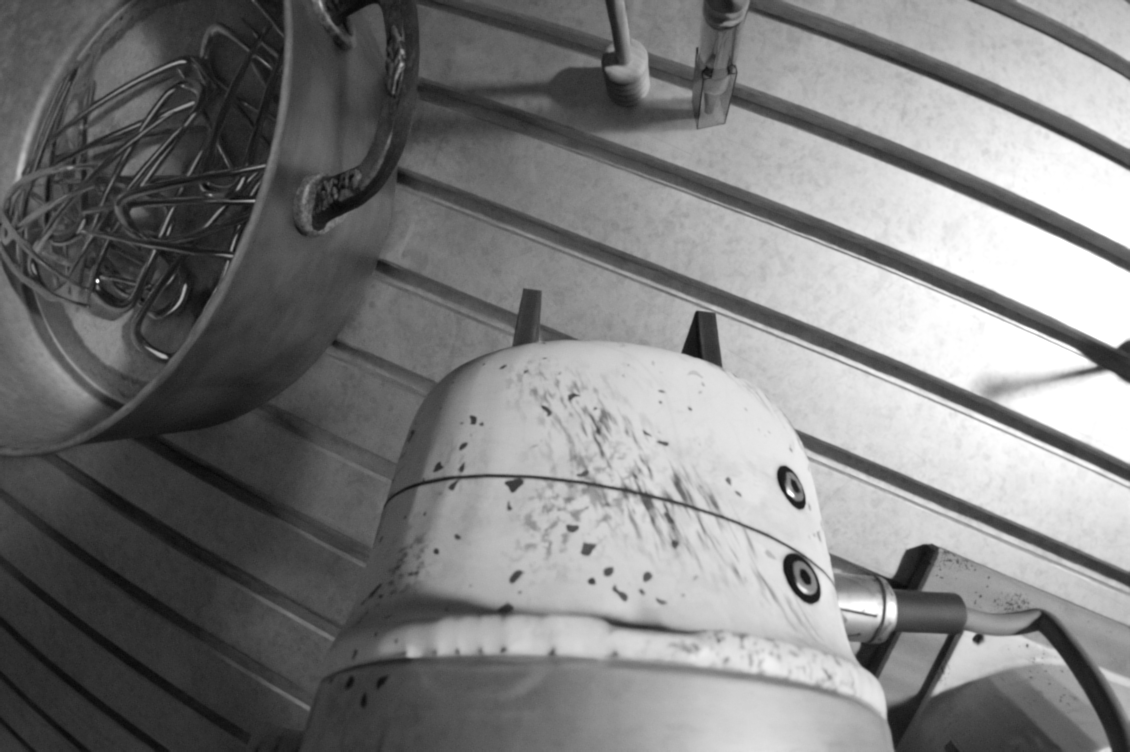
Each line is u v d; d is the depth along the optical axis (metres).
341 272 0.261
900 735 0.249
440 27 0.287
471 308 0.299
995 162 0.250
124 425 0.221
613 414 0.085
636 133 0.274
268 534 0.305
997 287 0.251
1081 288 0.245
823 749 0.051
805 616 0.074
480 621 0.056
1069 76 0.243
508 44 0.282
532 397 0.088
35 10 0.278
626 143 0.274
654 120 0.272
